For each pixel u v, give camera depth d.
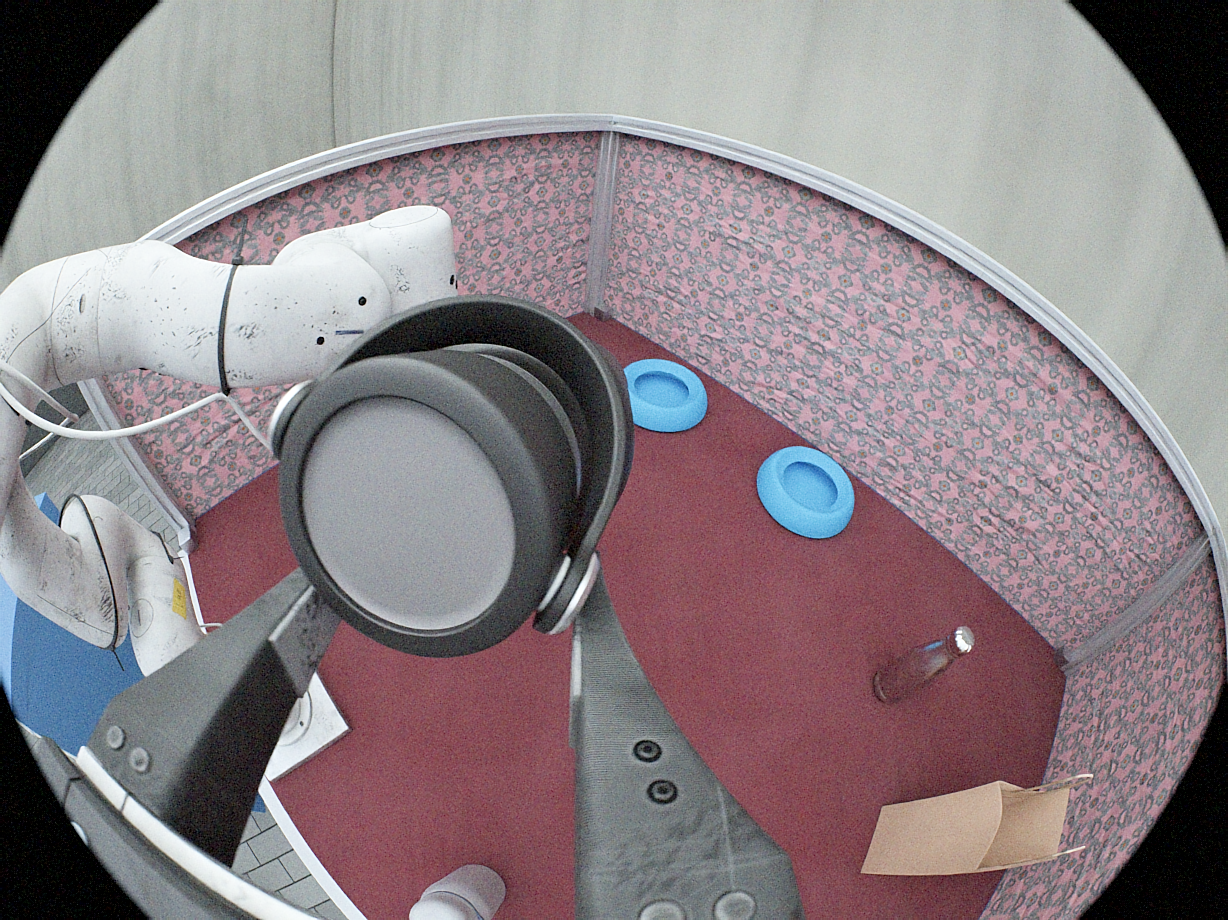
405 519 0.063
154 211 1.541
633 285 1.118
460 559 0.064
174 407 0.511
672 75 0.782
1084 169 0.280
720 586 0.716
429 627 0.066
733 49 0.646
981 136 0.422
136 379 0.417
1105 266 0.345
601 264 1.135
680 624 0.665
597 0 0.728
